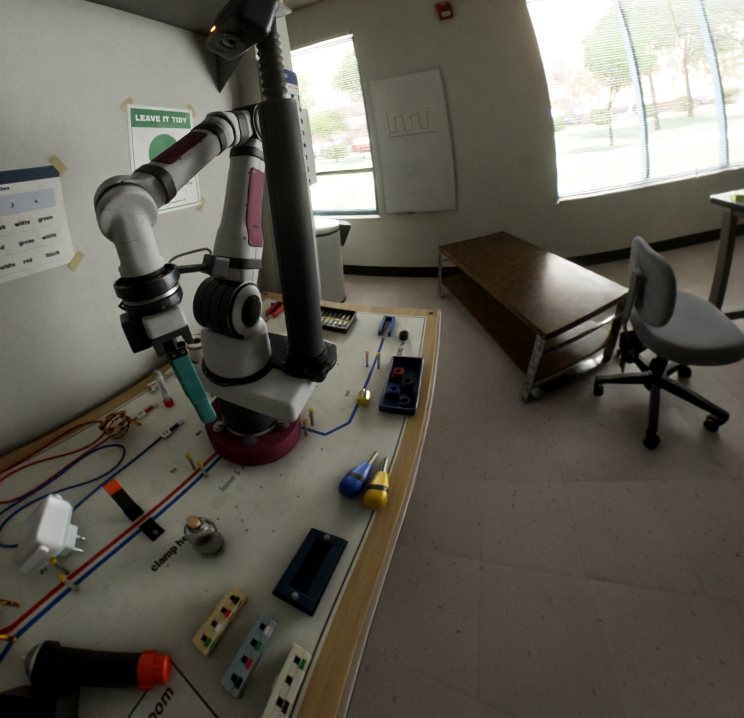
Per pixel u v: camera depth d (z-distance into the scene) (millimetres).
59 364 391
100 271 524
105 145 585
